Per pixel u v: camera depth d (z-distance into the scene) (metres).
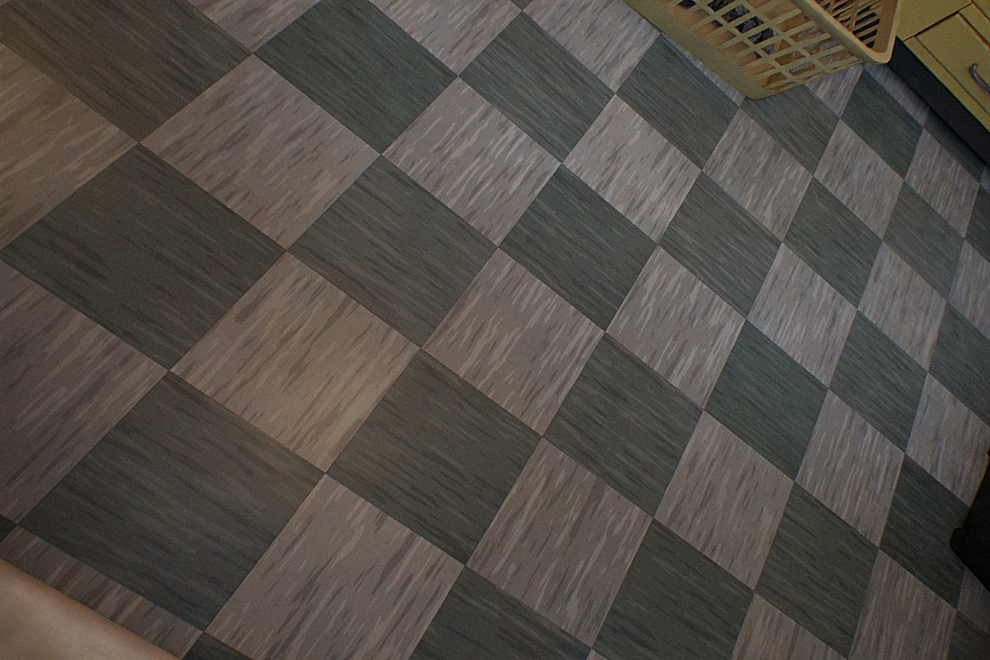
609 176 1.409
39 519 0.844
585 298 1.298
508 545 1.098
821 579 1.364
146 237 0.986
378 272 1.128
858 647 1.359
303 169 1.120
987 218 2.018
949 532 1.570
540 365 1.215
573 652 1.097
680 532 1.248
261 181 1.083
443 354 1.139
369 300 1.108
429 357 1.127
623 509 1.209
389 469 1.048
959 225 1.941
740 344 1.442
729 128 1.616
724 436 1.355
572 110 1.413
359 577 0.987
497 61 1.361
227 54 1.116
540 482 1.153
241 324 1.011
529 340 1.219
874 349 1.629
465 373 1.147
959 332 1.800
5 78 0.962
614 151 1.434
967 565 1.557
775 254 1.567
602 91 1.466
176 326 0.971
